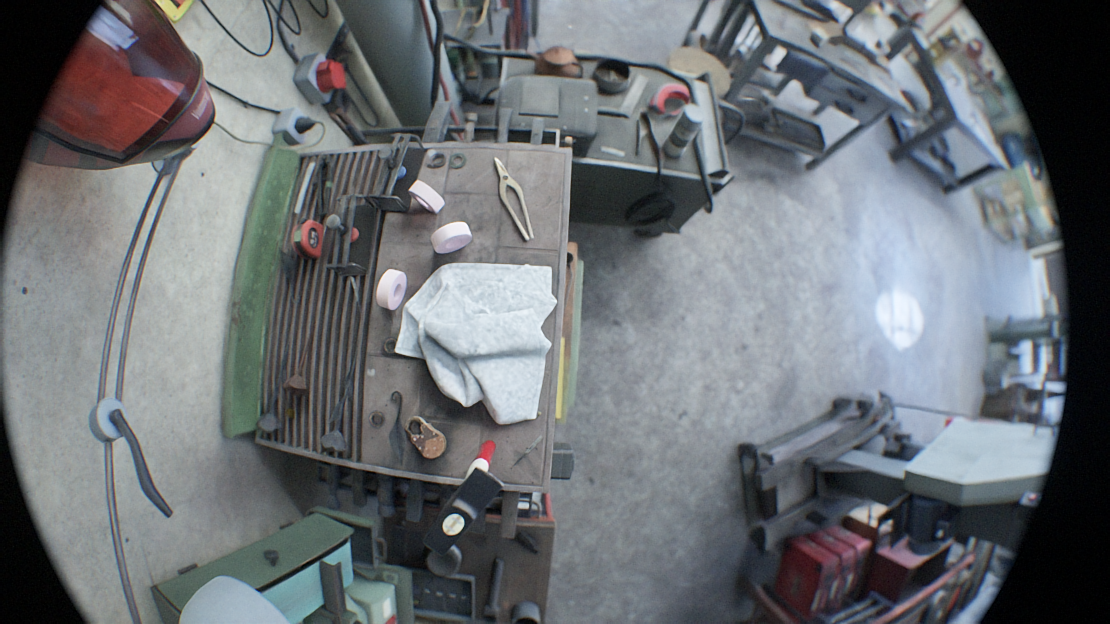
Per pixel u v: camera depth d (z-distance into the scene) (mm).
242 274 559
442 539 314
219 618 174
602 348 1648
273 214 643
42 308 157
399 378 643
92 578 152
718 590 1512
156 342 382
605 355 1644
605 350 1647
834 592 1152
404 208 663
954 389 1611
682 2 1904
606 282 1678
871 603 938
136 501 296
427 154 688
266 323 660
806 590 1224
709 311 1666
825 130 1799
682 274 1684
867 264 1701
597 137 1022
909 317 1668
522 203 667
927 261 1714
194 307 471
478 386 604
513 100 925
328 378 642
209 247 493
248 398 604
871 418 1352
